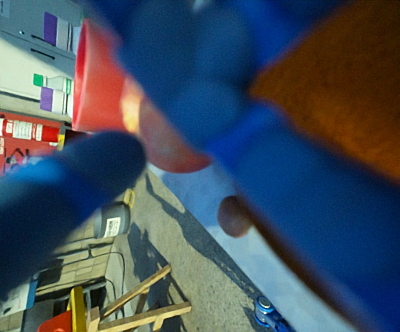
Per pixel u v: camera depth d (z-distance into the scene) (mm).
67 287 2717
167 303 1532
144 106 95
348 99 82
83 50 207
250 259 126
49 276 2504
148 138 100
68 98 242
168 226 1636
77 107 223
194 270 1300
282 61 81
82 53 210
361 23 72
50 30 209
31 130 1674
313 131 88
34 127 1691
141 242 2059
